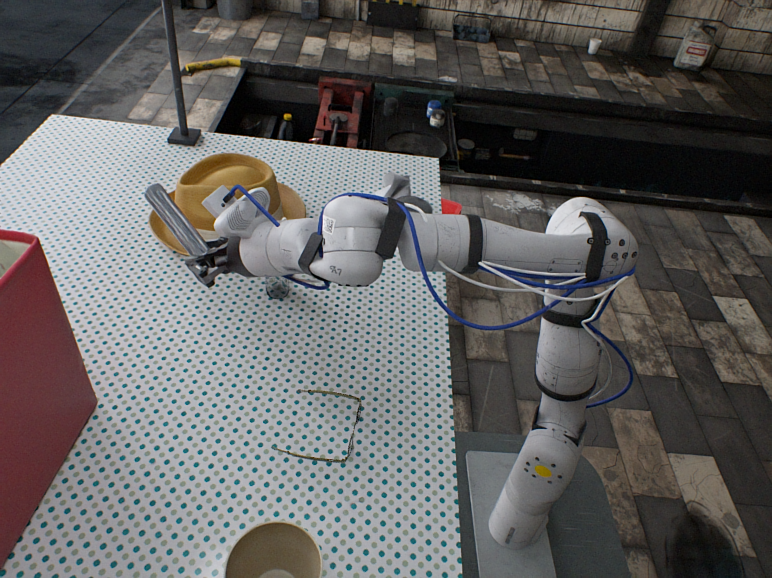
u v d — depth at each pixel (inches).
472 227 27.38
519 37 168.85
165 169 48.87
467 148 145.60
